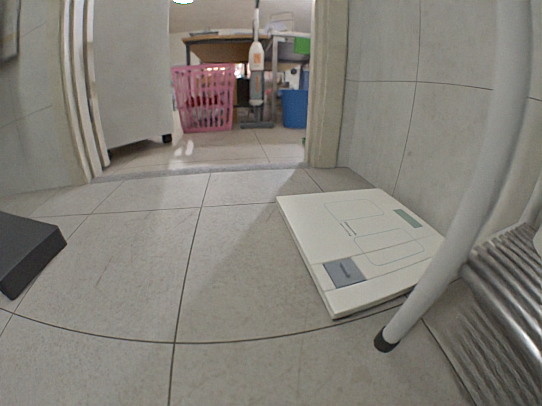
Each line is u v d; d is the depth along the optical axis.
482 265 0.097
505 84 0.053
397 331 0.149
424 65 0.304
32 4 0.194
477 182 0.082
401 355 0.160
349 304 0.204
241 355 0.175
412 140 0.389
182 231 0.358
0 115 0.329
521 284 0.078
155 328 0.190
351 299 0.210
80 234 0.323
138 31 0.636
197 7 3.106
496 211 0.208
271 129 1.395
